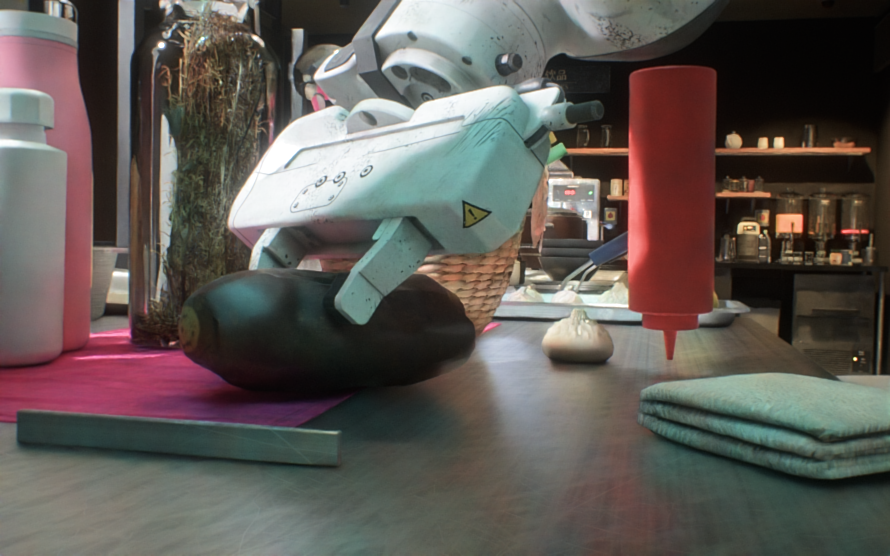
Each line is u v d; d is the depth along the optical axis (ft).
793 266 21.699
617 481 0.930
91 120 13.942
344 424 1.194
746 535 0.761
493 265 2.080
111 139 14.467
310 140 1.645
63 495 0.836
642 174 1.903
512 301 2.928
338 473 0.938
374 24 1.568
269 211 1.557
